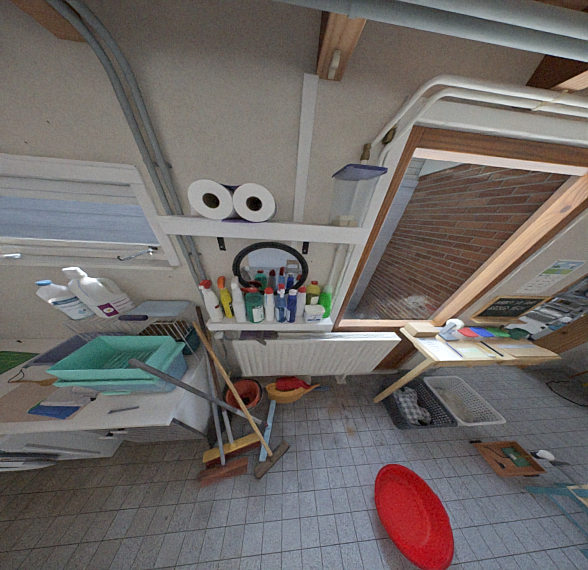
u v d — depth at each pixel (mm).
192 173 540
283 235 519
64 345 923
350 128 489
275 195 596
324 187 588
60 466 1042
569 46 298
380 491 1029
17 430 640
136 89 398
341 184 585
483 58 416
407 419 1214
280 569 783
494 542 888
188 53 387
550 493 982
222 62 398
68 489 961
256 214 449
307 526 897
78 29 322
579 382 1885
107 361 769
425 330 1091
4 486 957
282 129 482
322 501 979
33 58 380
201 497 965
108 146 485
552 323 3079
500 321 1164
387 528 842
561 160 589
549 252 841
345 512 948
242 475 1056
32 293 828
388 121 484
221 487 1004
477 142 541
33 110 432
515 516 973
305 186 571
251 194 416
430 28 281
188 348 968
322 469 1103
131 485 989
